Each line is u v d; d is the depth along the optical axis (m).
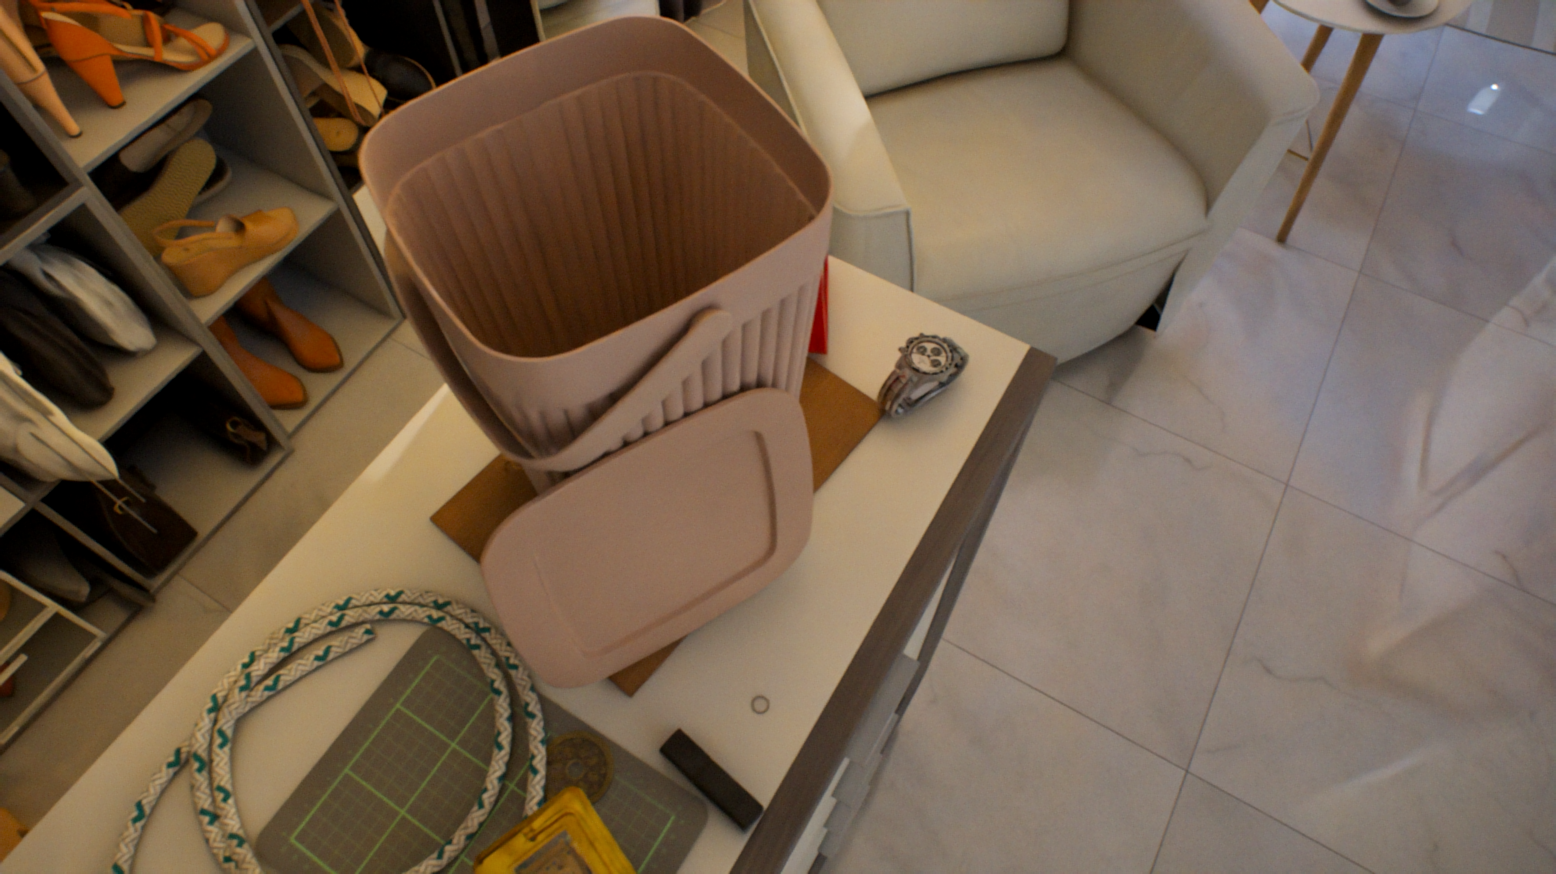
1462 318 2.034
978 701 1.632
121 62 1.456
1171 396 1.945
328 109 1.864
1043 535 1.790
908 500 0.735
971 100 1.799
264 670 0.662
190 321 1.568
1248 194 1.642
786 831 0.613
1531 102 2.381
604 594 0.601
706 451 0.558
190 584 1.773
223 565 1.792
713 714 0.653
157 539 1.711
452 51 1.857
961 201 1.607
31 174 1.316
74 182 1.308
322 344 1.989
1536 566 1.737
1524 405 1.917
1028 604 1.720
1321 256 2.131
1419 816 1.520
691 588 0.651
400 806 0.624
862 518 0.728
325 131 1.765
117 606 1.734
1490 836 1.503
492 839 0.612
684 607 0.658
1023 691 1.639
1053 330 1.772
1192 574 1.743
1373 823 1.516
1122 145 1.677
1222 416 1.918
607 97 0.591
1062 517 1.808
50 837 0.620
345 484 1.877
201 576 1.781
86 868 0.610
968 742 1.596
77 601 1.636
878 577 0.703
